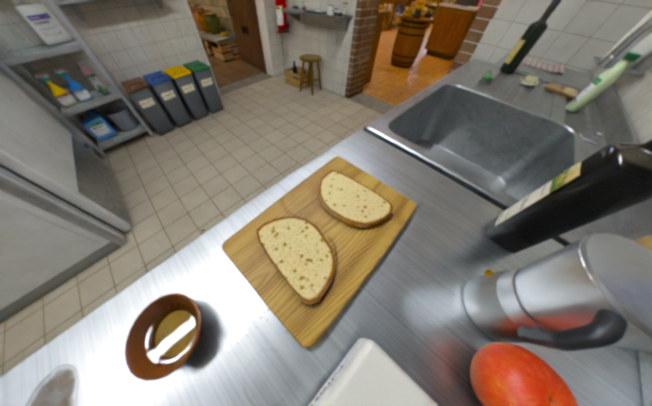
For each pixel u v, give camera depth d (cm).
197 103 205.8
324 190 33.0
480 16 121.8
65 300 98.8
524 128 65.5
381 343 22.5
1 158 66.9
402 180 39.3
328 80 256.4
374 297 25.8
